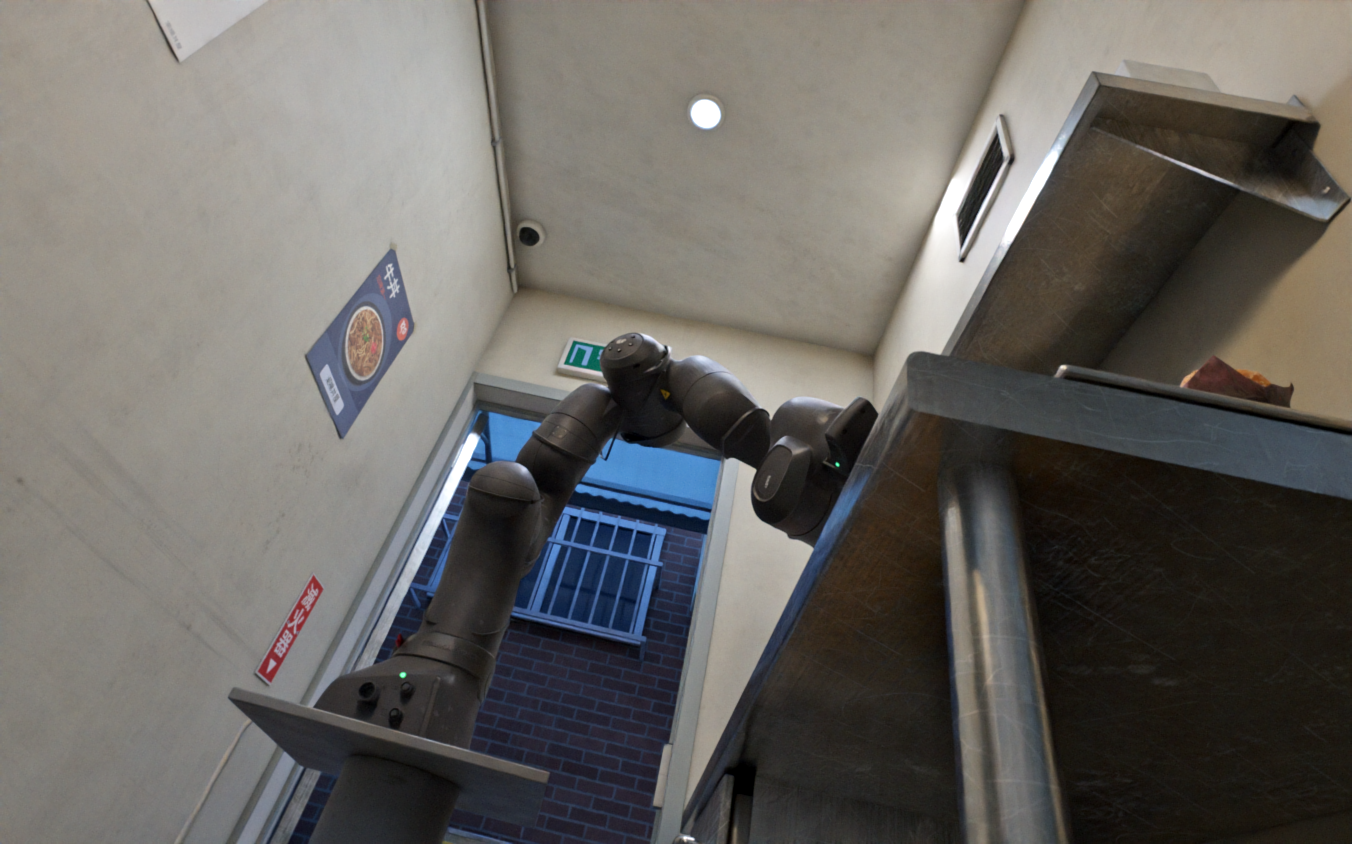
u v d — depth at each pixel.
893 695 0.567
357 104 1.516
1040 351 1.084
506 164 2.463
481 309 2.515
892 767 0.710
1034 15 1.692
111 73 0.945
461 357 2.416
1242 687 0.444
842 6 1.875
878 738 0.652
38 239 0.892
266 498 1.473
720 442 1.049
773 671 0.578
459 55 1.945
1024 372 0.336
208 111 1.119
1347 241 0.680
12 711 0.986
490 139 2.284
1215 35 0.956
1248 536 0.334
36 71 0.849
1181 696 0.470
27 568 0.966
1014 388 0.329
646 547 4.937
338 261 1.564
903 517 0.378
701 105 2.145
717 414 1.037
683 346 2.743
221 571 1.374
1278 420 0.458
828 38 1.943
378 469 1.960
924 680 0.533
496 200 2.447
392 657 0.890
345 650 1.930
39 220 0.888
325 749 0.806
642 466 3.707
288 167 1.335
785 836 0.801
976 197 1.867
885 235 2.377
